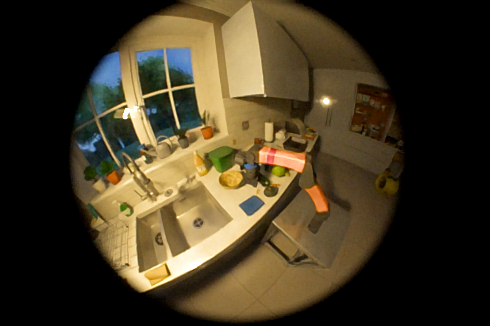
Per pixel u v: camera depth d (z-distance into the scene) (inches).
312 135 46.92
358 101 43.75
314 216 15.80
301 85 34.59
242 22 10.51
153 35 8.95
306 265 11.23
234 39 15.39
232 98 29.78
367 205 27.45
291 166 13.17
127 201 16.14
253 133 43.23
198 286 16.78
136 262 6.08
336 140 73.85
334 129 71.62
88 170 7.98
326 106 68.55
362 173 50.19
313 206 18.57
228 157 28.30
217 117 34.91
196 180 27.70
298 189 58.81
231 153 28.13
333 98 58.67
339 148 73.57
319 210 12.93
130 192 16.74
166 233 14.96
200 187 28.28
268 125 40.83
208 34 15.99
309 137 44.65
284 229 15.92
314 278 13.62
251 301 11.77
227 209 19.02
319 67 50.88
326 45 19.93
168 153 25.20
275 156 14.06
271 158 14.48
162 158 24.35
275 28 12.58
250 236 23.37
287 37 16.84
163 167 22.86
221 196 22.18
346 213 13.22
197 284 17.52
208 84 29.65
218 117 34.38
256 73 18.40
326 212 12.05
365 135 46.54
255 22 9.26
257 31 10.93
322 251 9.20
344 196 41.71
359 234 18.39
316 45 23.54
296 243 12.77
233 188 22.12
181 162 26.34
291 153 13.36
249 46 14.67
